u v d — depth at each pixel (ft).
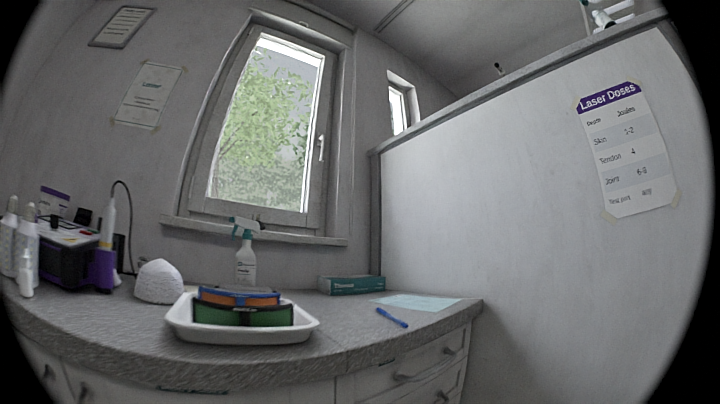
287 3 3.159
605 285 0.689
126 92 1.514
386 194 2.921
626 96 0.603
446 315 1.202
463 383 1.356
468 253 1.781
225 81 2.529
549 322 0.979
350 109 3.426
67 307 0.274
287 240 2.251
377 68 4.173
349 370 0.748
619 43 0.523
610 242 0.734
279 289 2.124
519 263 1.348
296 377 0.626
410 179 2.597
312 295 1.974
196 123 2.125
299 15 3.249
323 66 3.614
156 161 1.720
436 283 1.996
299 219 2.769
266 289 1.575
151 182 1.658
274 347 0.727
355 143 3.313
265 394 0.607
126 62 1.495
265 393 0.609
